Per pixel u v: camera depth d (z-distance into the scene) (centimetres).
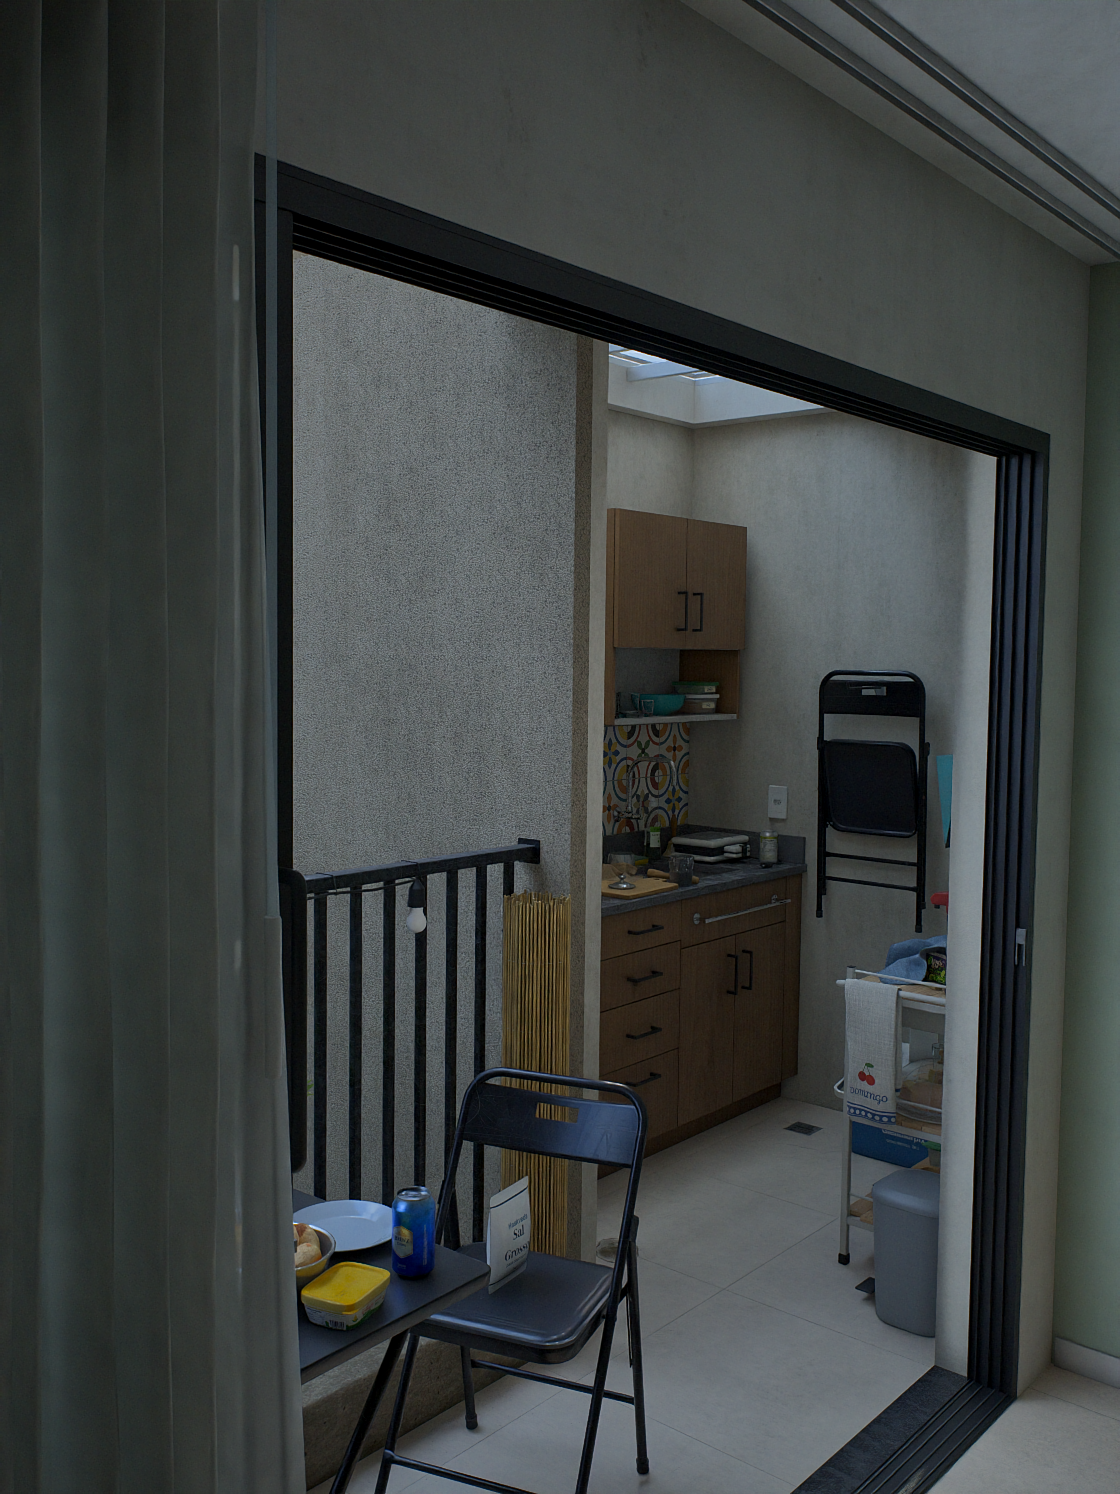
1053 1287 317.4
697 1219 397.5
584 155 169.4
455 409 337.7
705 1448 282.4
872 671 469.7
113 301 109.9
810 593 493.7
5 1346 99.8
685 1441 284.9
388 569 356.1
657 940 432.5
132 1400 115.1
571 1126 273.8
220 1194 126.0
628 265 177.2
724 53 191.3
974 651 303.4
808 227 210.8
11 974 104.7
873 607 477.4
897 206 232.6
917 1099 360.4
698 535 478.3
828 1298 349.4
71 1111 110.8
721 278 193.5
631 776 493.1
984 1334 306.5
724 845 497.2
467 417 335.0
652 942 430.5
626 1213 259.0
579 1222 328.2
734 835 507.4
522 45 159.9
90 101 102.2
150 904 109.9
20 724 101.4
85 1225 110.2
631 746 502.8
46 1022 111.6
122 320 109.1
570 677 316.4
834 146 215.6
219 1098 125.4
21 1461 105.1
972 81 207.2
